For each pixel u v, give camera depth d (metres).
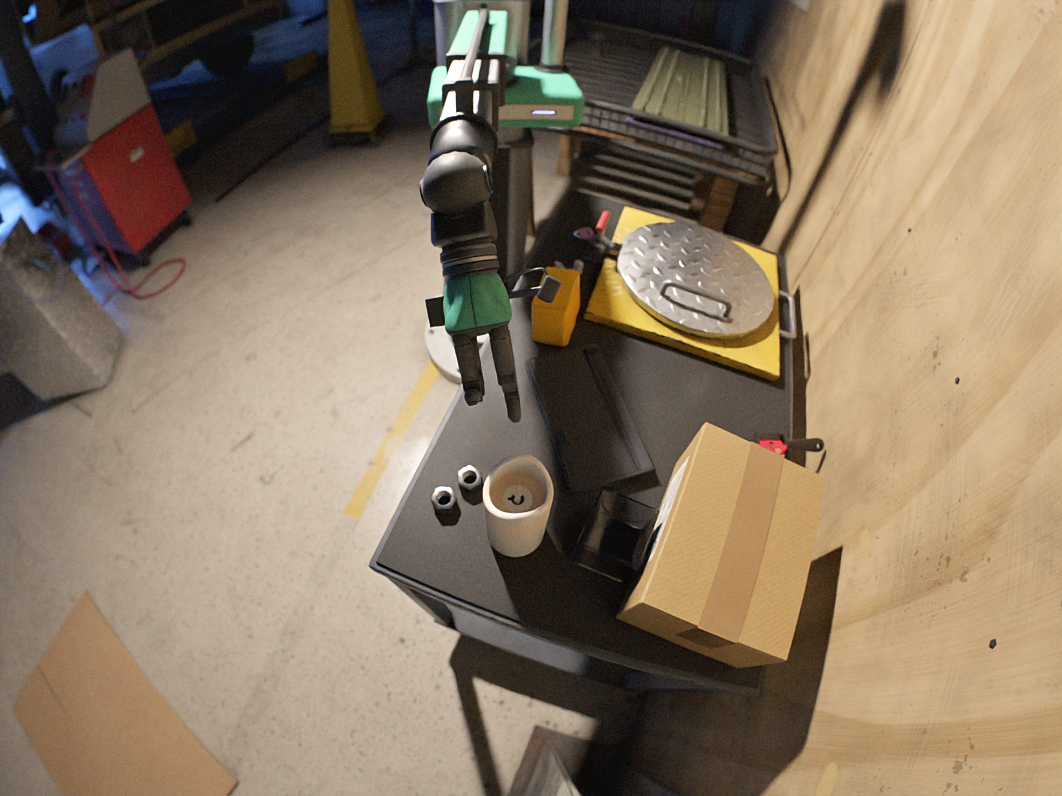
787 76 1.436
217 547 1.263
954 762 0.196
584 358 0.729
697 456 0.525
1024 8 0.206
